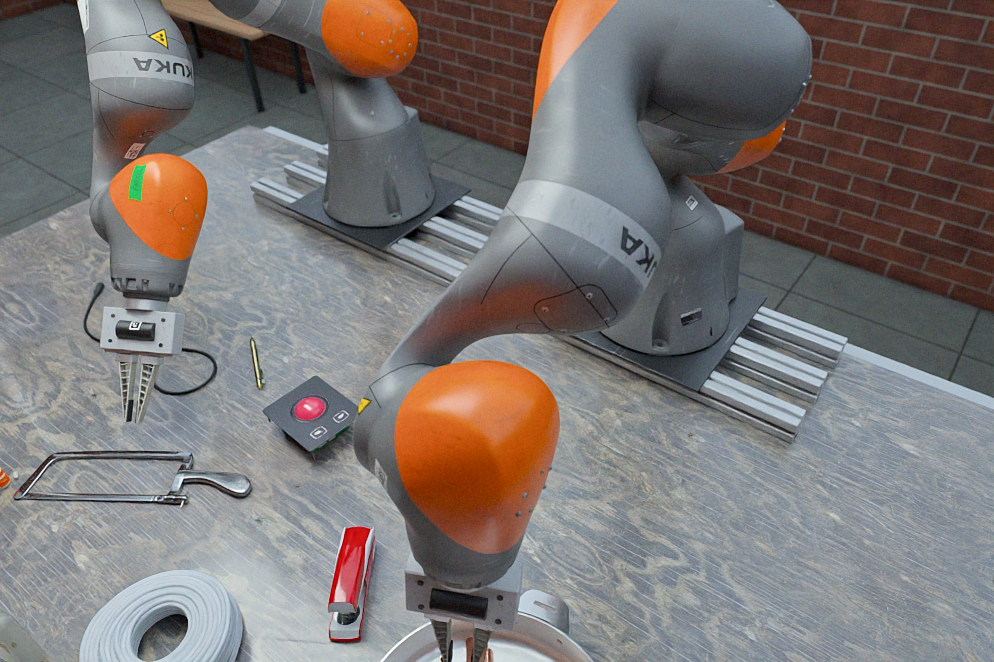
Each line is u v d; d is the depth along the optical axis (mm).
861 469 1069
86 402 1208
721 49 578
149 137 1077
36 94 4405
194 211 1063
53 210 3383
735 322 1251
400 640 891
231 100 4273
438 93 3804
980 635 879
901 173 2614
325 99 1415
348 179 1467
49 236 1591
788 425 1090
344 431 1147
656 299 1153
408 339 598
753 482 1056
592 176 558
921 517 1005
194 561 979
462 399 521
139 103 1001
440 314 599
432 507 538
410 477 534
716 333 1206
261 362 1271
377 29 1249
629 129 584
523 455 519
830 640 878
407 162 1483
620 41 592
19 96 4389
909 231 2706
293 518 1027
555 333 614
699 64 585
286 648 887
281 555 983
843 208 2812
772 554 967
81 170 3669
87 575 967
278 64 4507
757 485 1051
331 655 879
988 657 859
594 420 1152
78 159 3759
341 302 1393
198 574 905
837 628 889
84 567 976
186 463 1093
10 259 1527
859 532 989
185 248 1064
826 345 1211
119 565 977
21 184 3575
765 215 3031
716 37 577
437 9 3510
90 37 994
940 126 2457
